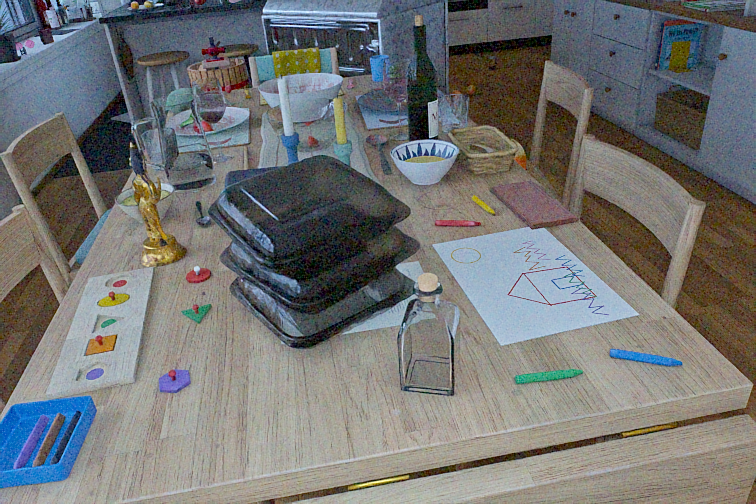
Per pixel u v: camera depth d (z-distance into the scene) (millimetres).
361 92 2007
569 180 1788
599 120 3872
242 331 862
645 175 1176
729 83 2656
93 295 962
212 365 799
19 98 3410
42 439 697
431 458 662
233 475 635
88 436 700
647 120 3452
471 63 5589
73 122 4201
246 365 794
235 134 1683
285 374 772
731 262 2281
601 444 689
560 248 1000
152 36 3650
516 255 991
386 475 663
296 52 2456
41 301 2401
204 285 982
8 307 2379
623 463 664
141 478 640
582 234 1040
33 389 782
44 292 2462
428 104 1357
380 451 649
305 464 641
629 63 3415
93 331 878
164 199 1182
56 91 3972
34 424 720
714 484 706
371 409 706
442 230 1091
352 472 651
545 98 2041
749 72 2530
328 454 651
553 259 971
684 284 2176
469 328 829
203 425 703
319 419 698
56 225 3045
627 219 2650
